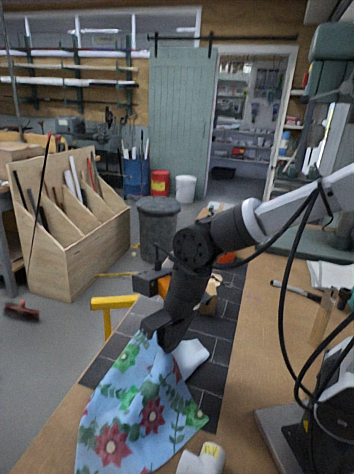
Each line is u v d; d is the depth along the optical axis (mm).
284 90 3744
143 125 4537
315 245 1032
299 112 3798
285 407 485
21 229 2002
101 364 561
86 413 459
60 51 4512
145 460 416
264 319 705
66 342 1799
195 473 378
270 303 763
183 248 395
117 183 5084
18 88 4997
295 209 314
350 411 334
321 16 2610
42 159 2090
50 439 436
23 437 1293
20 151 1942
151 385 466
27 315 1998
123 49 3985
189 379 541
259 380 548
